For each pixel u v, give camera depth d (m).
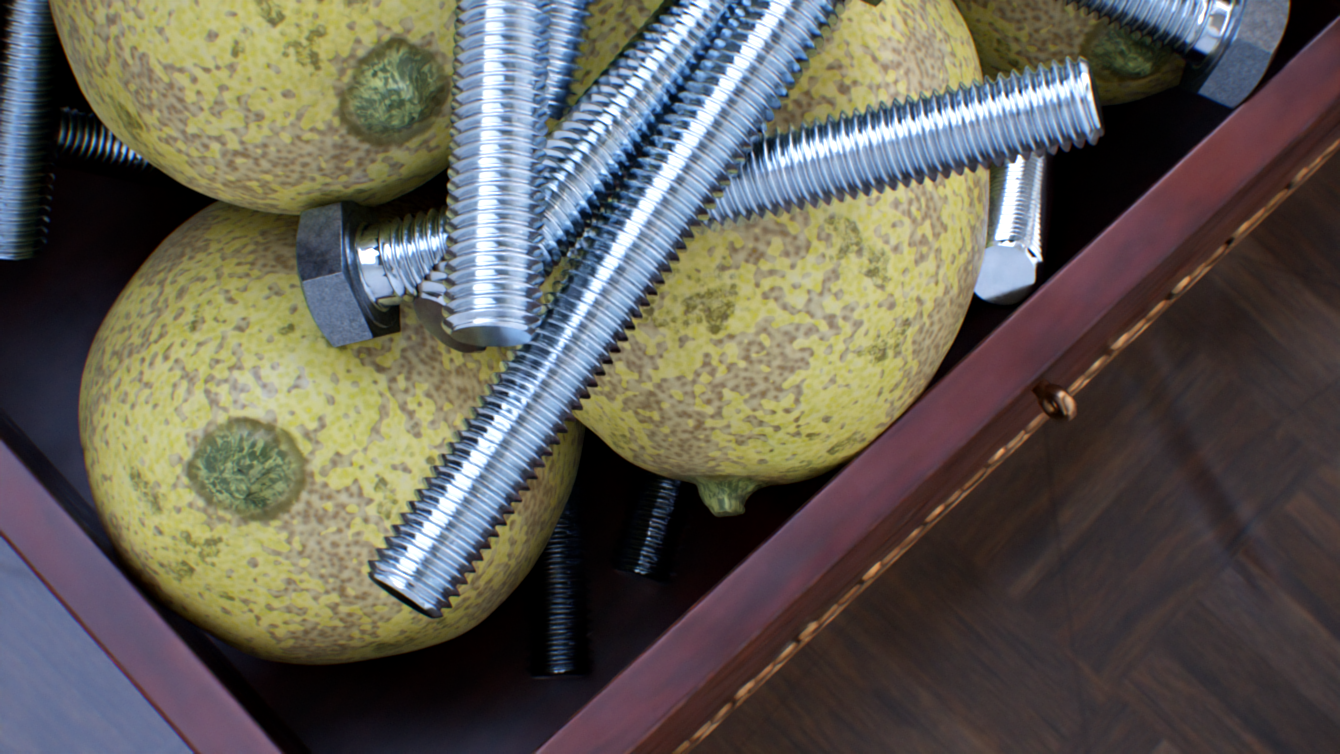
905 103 0.343
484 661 0.467
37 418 0.476
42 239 0.420
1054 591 0.481
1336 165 0.499
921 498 0.409
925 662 0.478
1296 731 0.476
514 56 0.323
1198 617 0.481
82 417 0.391
